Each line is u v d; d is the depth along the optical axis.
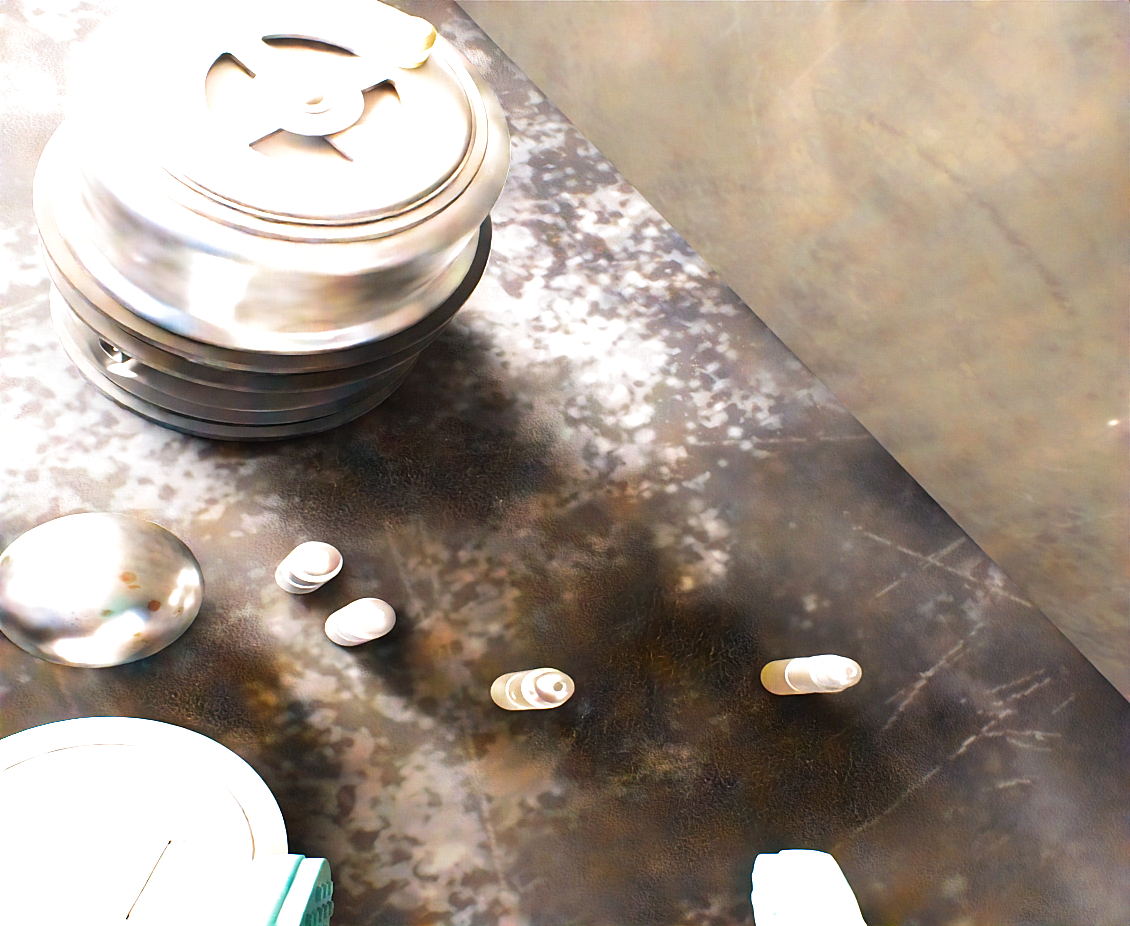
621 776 0.320
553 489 0.339
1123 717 0.372
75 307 0.262
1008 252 0.287
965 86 0.264
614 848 0.314
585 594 0.332
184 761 0.266
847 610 0.355
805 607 0.351
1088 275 0.275
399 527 0.323
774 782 0.332
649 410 0.355
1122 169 0.251
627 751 0.323
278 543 0.312
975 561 0.373
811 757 0.338
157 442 0.310
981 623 0.367
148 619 0.262
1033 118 0.257
